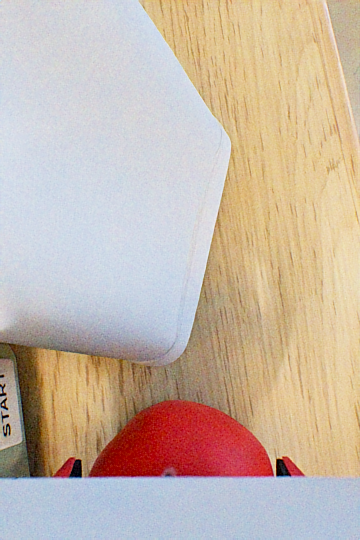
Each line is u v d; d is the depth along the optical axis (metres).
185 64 0.233
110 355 0.166
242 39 0.233
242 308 0.216
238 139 0.227
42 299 0.119
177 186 0.181
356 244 0.217
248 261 0.219
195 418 0.162
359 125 1.103
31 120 0.115
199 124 0.180
